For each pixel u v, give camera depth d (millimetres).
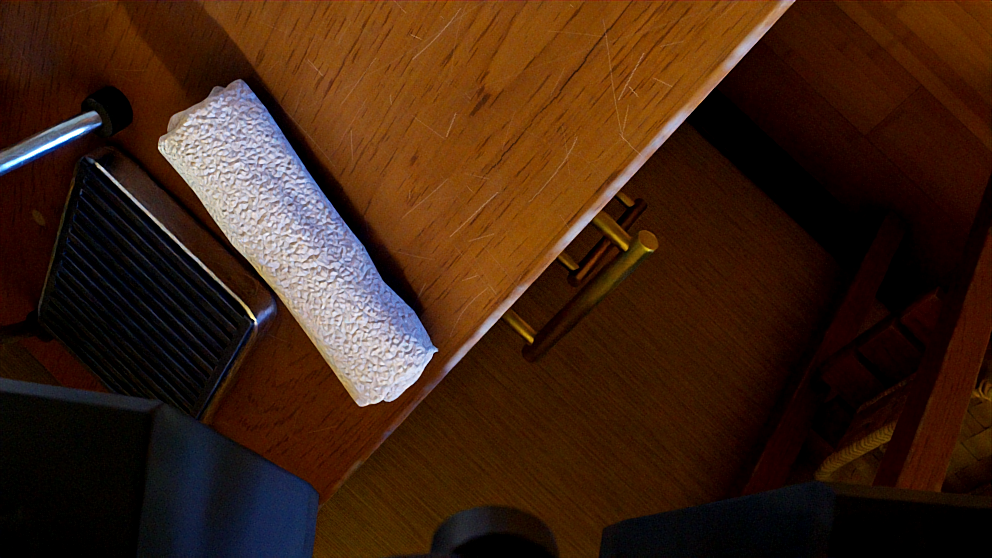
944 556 97
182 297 525
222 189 429
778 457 941
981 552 97
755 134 1271
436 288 458
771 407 1045
